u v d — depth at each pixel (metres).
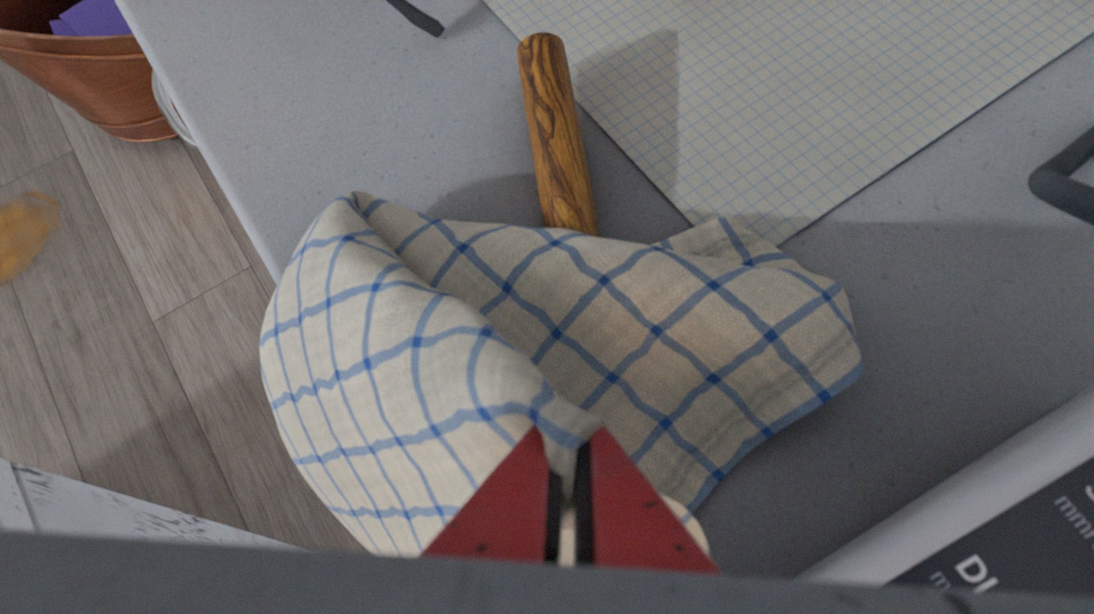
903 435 0.181
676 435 0.181
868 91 0.227
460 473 0.137
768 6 0.246
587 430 0.103
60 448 1.148
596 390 0.182
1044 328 0.190
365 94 0.243
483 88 0.240
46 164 1.410
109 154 1.410
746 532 0.173
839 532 0.172
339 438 0.178
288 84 0.247
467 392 0.120
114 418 1.164
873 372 0.188
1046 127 0.218
